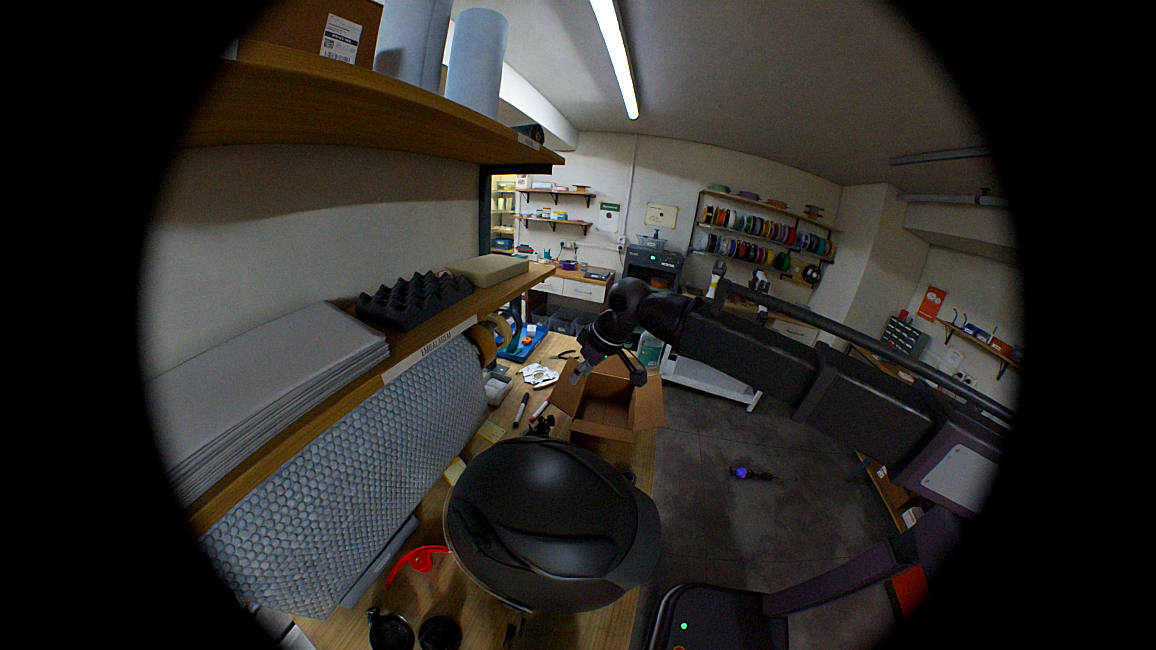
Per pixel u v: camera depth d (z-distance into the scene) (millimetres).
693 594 570
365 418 223
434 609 210
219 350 113
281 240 190
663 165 2073
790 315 217
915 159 542
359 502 184
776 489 1184
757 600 493
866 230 1273
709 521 1054
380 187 320
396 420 256
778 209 1705
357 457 195
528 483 247
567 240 2622
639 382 381
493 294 421
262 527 78
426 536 322
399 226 385
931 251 940
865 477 1082
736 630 409
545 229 2684
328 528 138
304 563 98
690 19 498
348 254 300
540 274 561
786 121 986
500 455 291
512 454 290
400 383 282
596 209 2439
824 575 332
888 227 1100
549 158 454
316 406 143
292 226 200
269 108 76
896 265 1163
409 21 142
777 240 1857
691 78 904
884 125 526
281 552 82
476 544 198
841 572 288
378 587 207
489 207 610
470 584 266
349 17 76
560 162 500
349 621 136
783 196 1812
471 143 329
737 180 1912
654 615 585
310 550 112
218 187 92
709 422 1796
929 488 80
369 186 300
